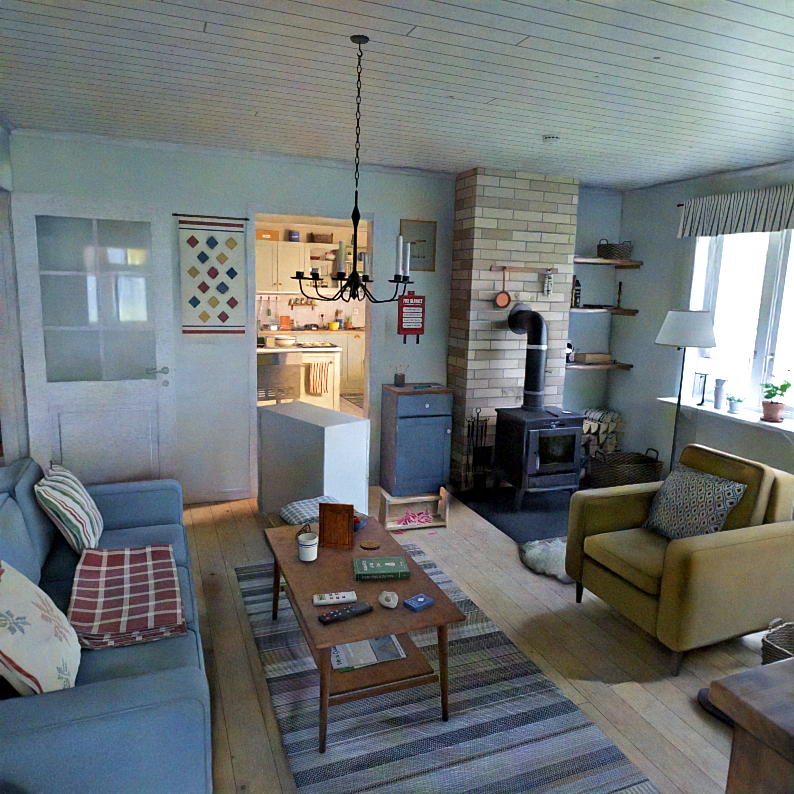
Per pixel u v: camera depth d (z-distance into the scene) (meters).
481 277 4.578
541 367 4.546
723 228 4.296
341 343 9.145
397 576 2.427
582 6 1.878
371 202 4.527
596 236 5.309
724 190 4.392
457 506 4.519
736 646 2.823
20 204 3.535
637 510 3.120
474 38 2.143
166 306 3.943
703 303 4.737
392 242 4.640
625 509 3.088
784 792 0.513
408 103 2.930
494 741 2.177
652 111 2.941
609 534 2.974
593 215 5.260
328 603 2.213
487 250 4.558
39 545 2.390
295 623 2.893
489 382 4.762
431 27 2.063
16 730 1.367
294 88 2.755
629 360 5.336
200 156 4.051
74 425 3.851
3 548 1.948
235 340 4.328
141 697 1.474
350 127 3.412
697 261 4.641
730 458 2.889
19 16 2.074
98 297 3.784
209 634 2.792
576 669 2.616
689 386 4.834
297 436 3.831
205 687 1.548
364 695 2.150
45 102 3.099
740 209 4.183
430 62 2.385
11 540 2.036
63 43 2.304
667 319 3.568
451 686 2.470
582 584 3.057
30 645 1.547
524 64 2.377
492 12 1.937
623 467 4.744
